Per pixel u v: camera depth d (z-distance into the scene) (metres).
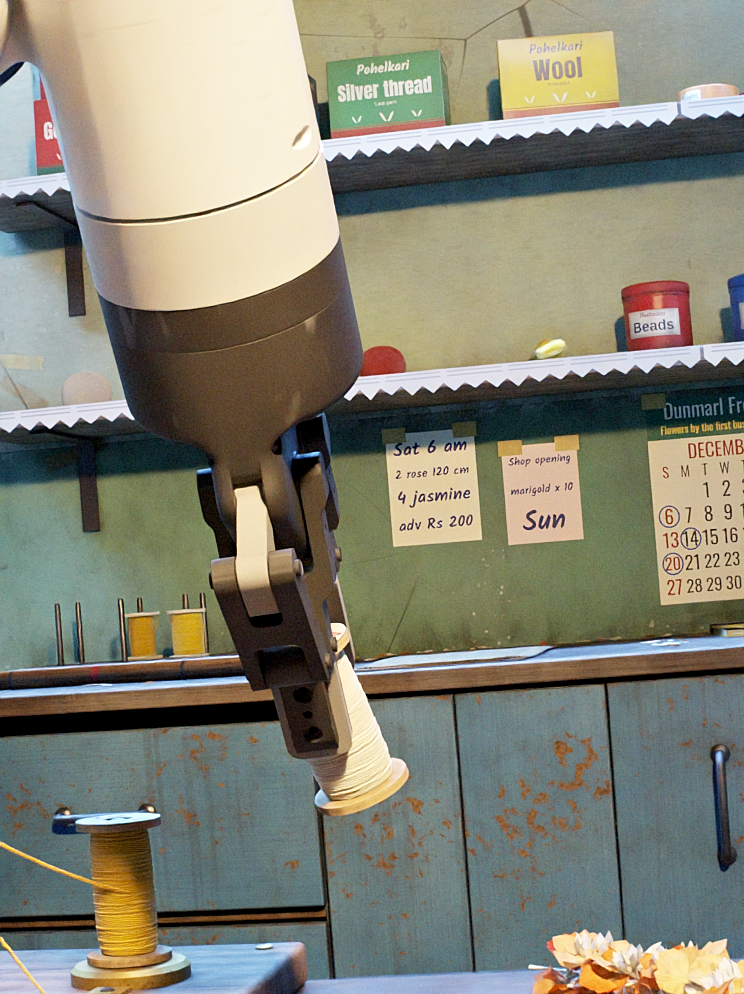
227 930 2.204
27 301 2.773
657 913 2.125
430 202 2.680
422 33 2.690
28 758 2.251
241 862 2.204
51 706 2.237
